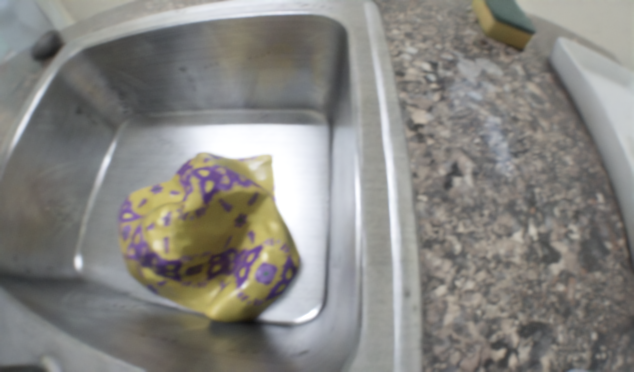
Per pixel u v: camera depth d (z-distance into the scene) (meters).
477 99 0.189
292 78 0.334
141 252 0.236
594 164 0.161
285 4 0.249
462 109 0.183
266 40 0.278
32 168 0.213
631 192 0.124
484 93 0.192
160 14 0.257
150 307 0.244
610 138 0.148
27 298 0.124
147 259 0.234
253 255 0.258
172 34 0.260
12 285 0.129
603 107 0.152
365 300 0.123
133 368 0.102
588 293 0.114
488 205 0.147
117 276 0.277
